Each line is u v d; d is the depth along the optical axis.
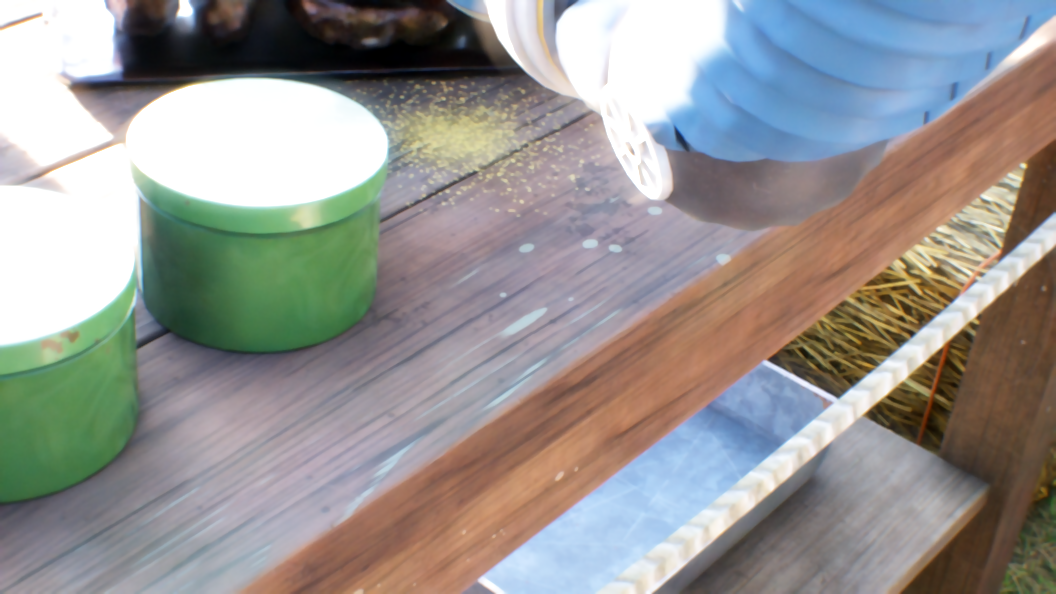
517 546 0.830
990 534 1.659
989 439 1.615
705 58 0.387
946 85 0.370
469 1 0.539
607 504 1.555
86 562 0.576
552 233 0.776
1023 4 0.314
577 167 0.828
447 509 0.663
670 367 0.882
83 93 0.842
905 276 1.802
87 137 0.807
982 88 0.945
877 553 1.537
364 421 0.652
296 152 0.674
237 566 0.581
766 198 0.451
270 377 0.669
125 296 0.592
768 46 0.364
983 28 0.330
